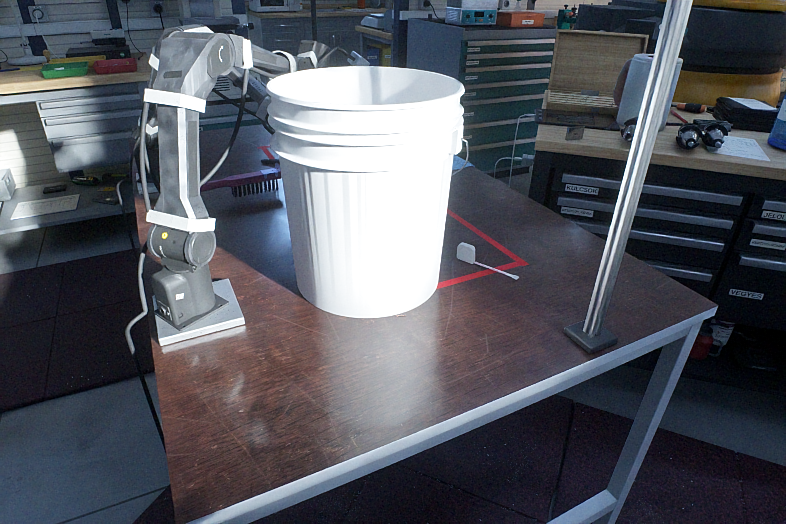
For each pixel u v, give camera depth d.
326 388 0.688
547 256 1.017
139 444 1.520
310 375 0.709
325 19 5.185
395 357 0.745
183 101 0.672
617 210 0.677
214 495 0.542
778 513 1.323
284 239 1.060
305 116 0.666
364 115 0.643
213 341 0.768
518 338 0.789
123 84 2.238
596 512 1.124
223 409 0.650
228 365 0.723
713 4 1.831
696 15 1.821
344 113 0.643
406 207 0.733
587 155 1.313
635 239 1.414
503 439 1.545
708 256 1.374
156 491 1.383
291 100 0.661
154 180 0.751
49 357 1.819
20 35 2.502
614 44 1.716
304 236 0.785
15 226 2.346
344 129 0.654
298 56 0.989
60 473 1.419
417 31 3.287
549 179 1.709
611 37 1.713
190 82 0.675
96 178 2.780
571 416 1.655
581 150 1.312
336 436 0.617
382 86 0.903
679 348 0.917
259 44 5.162
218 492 0.546
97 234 2.708
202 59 0.676
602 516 1.212
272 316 0.827
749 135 1.436
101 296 2.166
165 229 0.741
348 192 0.704
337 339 0.779
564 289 0.913
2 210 2.499
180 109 0.678
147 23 2.739
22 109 2.688
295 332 0.792
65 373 1.749
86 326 1.982
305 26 5.128
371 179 0.692
